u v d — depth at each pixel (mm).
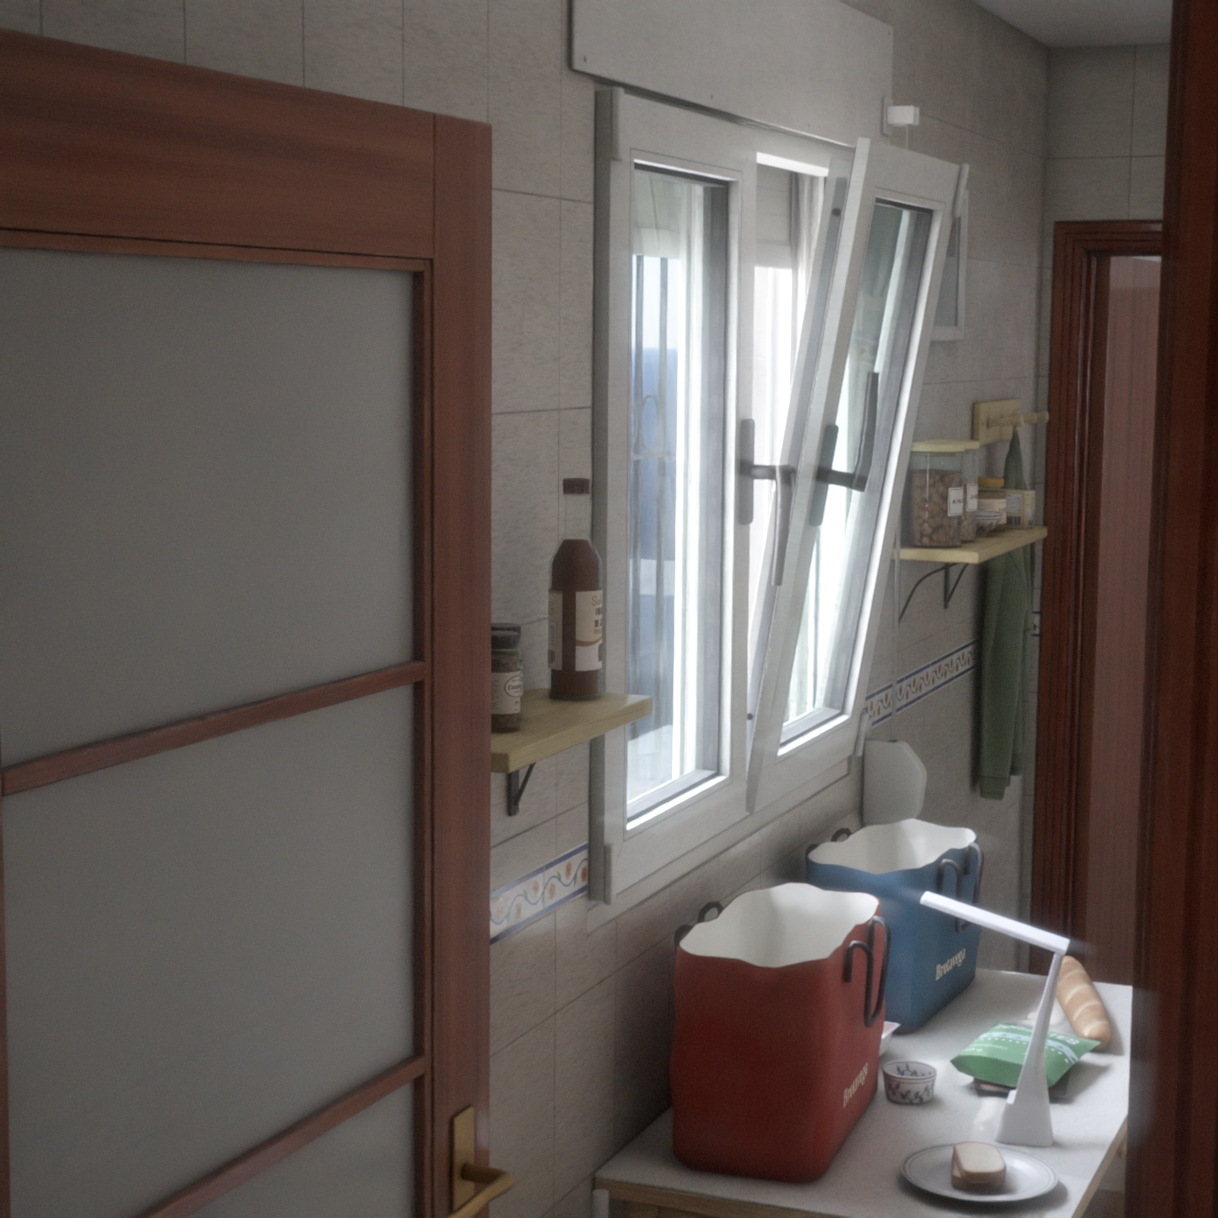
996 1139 3068
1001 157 4779
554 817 2759
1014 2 4476
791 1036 2879
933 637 4473
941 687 4558
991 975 3864
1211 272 937
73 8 1780
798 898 3261
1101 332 5330
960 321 4467
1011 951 5345
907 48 4045
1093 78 5139
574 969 2845
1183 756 964
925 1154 2972
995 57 4675
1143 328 5696
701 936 3043
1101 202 5163
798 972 2867
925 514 4058
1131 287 5532
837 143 3716
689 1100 2931
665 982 3157
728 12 3141
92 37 1805
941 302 4352
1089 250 5194
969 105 4494
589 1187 2934
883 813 4026
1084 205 5178
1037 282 5189
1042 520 5296
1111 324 5350
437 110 2365
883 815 4026
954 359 4502
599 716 2486
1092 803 5485
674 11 2951
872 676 4071
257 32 2031
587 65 2697
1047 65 5149
